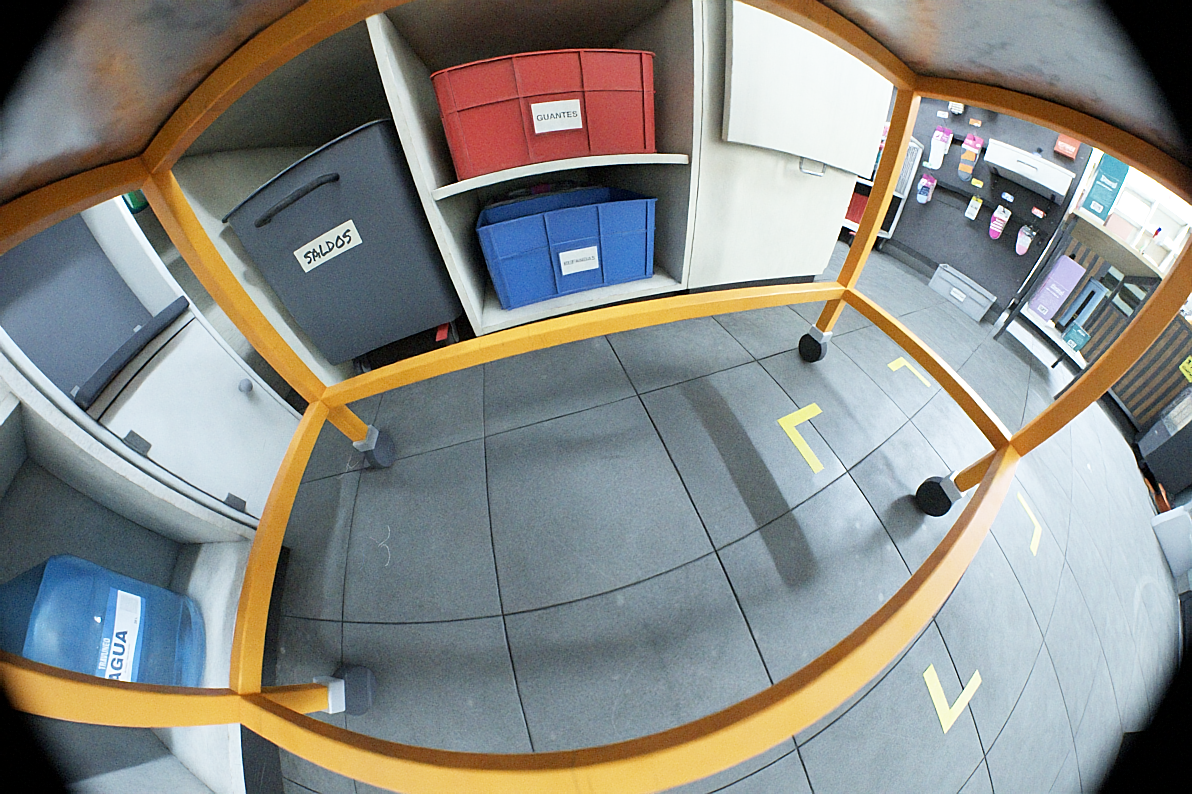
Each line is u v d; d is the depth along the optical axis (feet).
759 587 0.846
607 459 1.363
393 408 1.782
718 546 1.000
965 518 0.324
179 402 0.571
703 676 0.656
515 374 1.864
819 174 1.257
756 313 2.112
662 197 1.735
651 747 0.243
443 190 1.117
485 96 0.881
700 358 1.786
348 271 1.304
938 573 0.268
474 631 0.843
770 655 0.649
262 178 0.922
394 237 1.285
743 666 0.648
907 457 1.023
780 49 0.606
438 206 1.215
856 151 1.072
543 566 1.034
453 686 0.673
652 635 0.800
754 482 1.165
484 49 1.016
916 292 2.434
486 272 2.552
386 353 2.327
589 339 2.038
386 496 1.298
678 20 0.650
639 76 0.922
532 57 0.770
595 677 0.709
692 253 1.776
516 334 1.037
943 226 2.170
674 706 0.595
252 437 1.075
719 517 1.086
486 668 0.738
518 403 1.680
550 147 1.185
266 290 1.153
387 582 0.969
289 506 0.650
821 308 2.132
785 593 0.800
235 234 0.814
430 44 0.757
